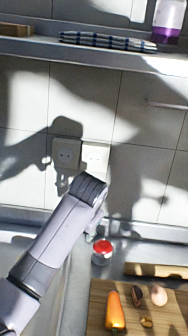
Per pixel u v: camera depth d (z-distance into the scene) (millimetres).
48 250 461
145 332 646
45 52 483
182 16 601
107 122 813
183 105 779
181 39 696
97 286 748
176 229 947
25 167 894
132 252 914
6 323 400
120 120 808
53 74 762
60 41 503
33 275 440
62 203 511
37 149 864
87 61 486
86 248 907
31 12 698
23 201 953
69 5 687
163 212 941
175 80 751
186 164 858
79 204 513
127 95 776
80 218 498
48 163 883
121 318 628
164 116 796
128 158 860
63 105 798
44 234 477
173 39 614
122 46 507
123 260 877
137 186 902
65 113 808
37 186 923
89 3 683
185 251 949
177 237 962
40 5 690
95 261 843
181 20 604
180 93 765
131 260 881
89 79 762
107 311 641
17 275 438
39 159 879
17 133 844
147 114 796
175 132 815
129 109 793
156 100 777
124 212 950
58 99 791
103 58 483
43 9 694
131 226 952
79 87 773
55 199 942
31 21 697
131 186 903
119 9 685
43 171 897
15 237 881
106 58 482
